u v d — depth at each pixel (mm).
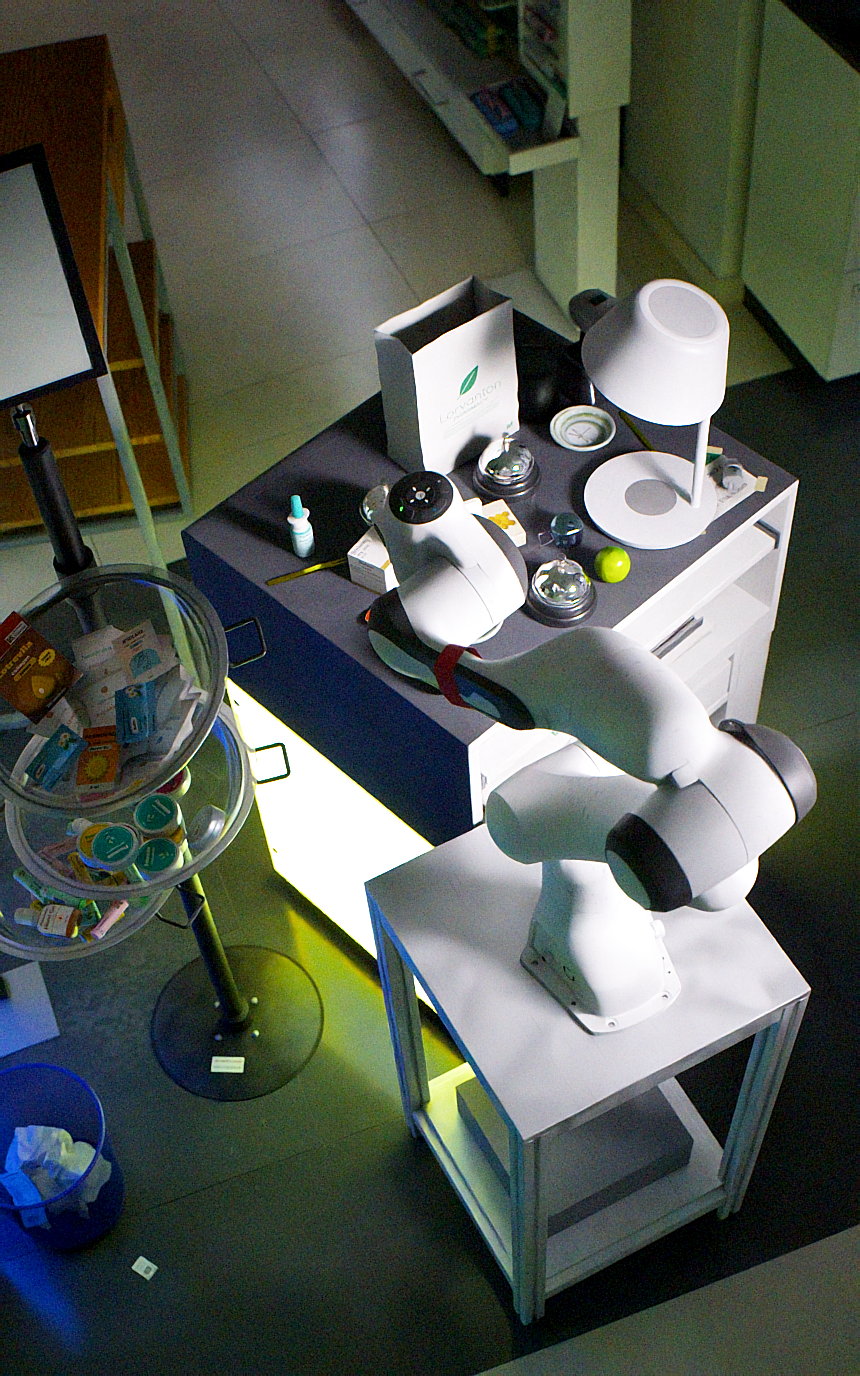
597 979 2023
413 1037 2582
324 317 3928
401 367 2135
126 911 3229
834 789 3157
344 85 4393
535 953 2118
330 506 2294
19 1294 2912
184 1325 2851
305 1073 3030
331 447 2347
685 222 3766
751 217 3529
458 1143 2772
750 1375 2692
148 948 3186
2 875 3303
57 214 1521
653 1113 2644
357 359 3843
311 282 3995
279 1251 2889
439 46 3993
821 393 3629
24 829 3346
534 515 2243
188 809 3316
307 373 3841
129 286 3053
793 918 3046
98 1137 2952
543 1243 2415
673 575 2168
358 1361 2787
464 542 1644
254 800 3305
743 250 3663
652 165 3799
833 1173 2823
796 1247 2776
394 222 4070
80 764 1914
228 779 3336
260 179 4224
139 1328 2859
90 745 1914
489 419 2261
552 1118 2028
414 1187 2909
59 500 1843
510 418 2289
